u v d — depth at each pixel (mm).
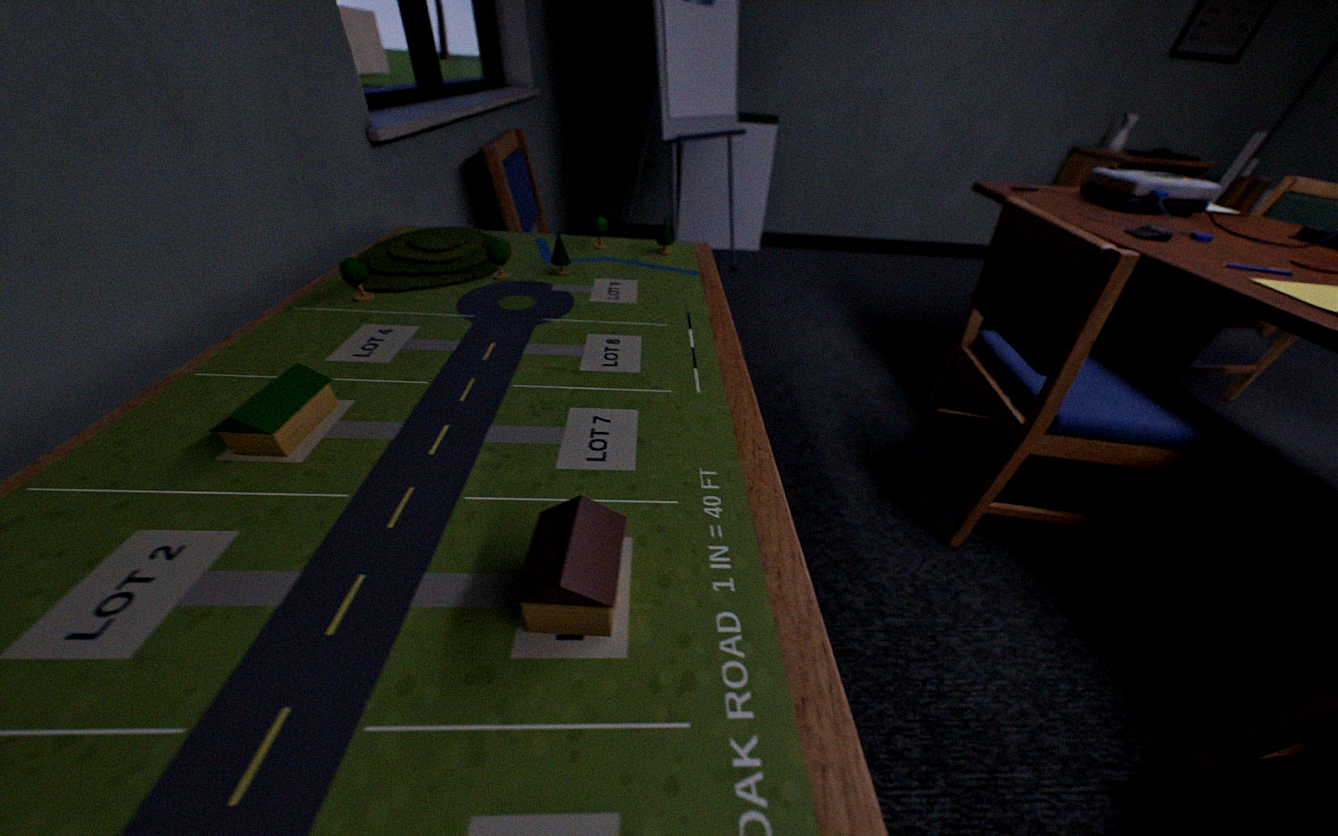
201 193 543
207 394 439
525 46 1941
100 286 446
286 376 399
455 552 321
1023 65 2832
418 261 700
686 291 713
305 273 712
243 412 359
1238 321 1792
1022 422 1093
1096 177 1684
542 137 2233
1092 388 1132
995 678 1040
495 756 230
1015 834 824
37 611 271
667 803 220
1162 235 1298
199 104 538
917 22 2689
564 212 2873
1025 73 2857
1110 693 1030
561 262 716
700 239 3322
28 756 218
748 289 2772
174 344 517
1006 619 1157
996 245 1169
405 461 387
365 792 216
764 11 2638
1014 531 1390
